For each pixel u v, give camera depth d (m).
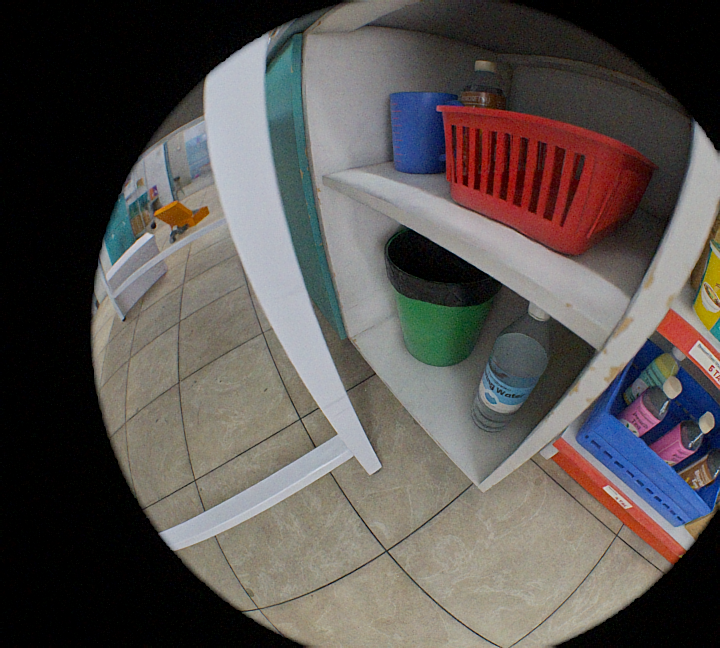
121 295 0.809
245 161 0.100
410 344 0.615
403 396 0.577
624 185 0.164
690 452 0.284
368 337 0.694
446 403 0.569
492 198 0.227
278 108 0.338
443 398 0.577
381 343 0.682
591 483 0.475
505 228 0.237
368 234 0.538
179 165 3.783
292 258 0.158
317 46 0.210
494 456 0.485
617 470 0.395
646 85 0.195
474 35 0.275
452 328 0.514
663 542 0.277
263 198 0.121
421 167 0.364
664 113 0.236
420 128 0.314
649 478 0.331
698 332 0.217
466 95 0.307
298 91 0.270
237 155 0.094
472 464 0.474
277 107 0.340
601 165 0.132
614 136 0.378
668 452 0.325
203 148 4.831
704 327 0.229
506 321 0.756
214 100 0.061
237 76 0.059
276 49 0.216
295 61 0.221
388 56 0.291
